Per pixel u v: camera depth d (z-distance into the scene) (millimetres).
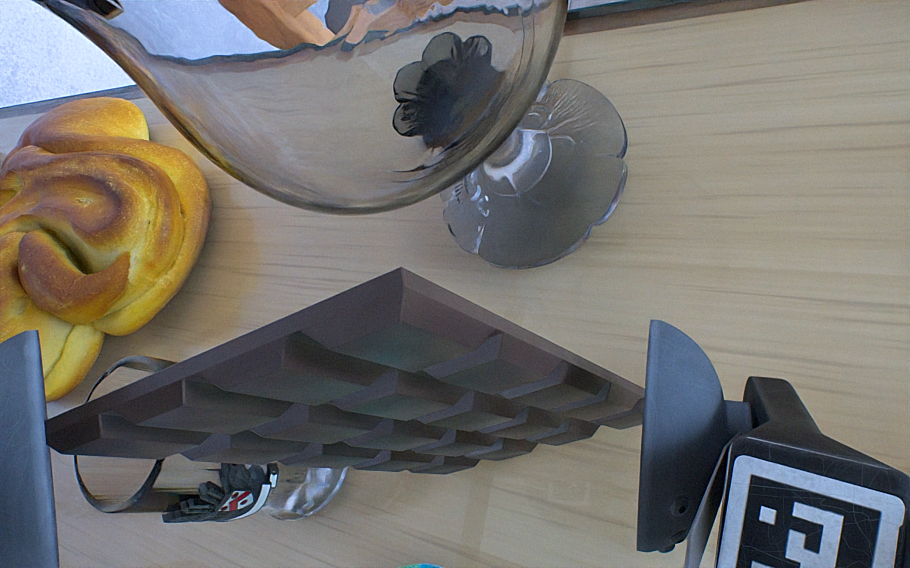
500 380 105
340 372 90
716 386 107
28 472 89
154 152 291
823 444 82
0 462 89
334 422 115
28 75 831
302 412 109
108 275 261
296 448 131
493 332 91
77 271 265
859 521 76
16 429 90
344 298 77
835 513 78
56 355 288
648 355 104
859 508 76
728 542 84
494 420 134
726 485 85
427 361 89
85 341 291
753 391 108
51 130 301
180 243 275
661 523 101
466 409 122
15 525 89
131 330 282
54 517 119
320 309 78
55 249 272
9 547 91
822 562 78
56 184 285
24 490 89
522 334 98
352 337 77
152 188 273
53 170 286
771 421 90
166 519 182
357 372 93
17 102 823
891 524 74
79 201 280
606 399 134
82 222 267
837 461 78
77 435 99
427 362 90
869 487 76
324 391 94
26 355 96
